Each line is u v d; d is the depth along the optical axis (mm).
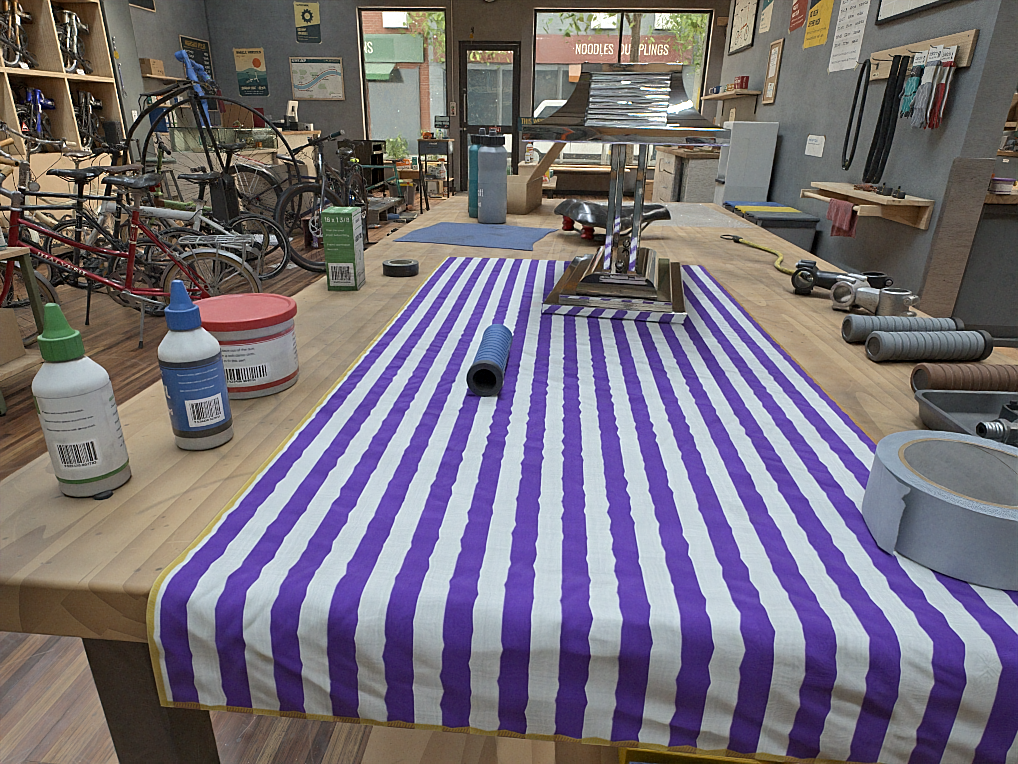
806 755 334
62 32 5731
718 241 1421
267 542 381
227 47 10290
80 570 356
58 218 5257
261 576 350
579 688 331
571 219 1436
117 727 474
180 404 468
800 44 4386
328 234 918
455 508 418
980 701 313
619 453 492
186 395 466
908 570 367
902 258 2959
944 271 2736
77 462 411
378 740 956
